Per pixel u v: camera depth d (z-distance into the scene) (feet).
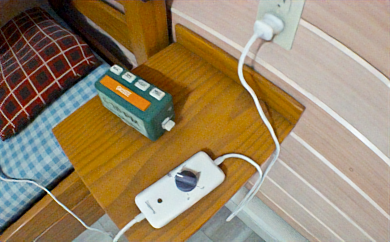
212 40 1.639
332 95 1.152
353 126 1.144
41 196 2.107
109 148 1.385
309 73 1.193
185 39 1.762
